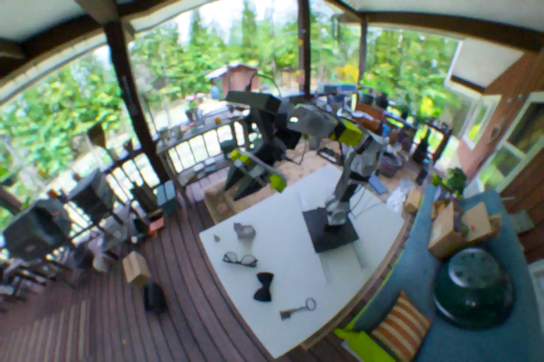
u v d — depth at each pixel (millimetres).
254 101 213
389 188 1735
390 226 584
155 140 1406
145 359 369
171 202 1514
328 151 2389
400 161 1777
